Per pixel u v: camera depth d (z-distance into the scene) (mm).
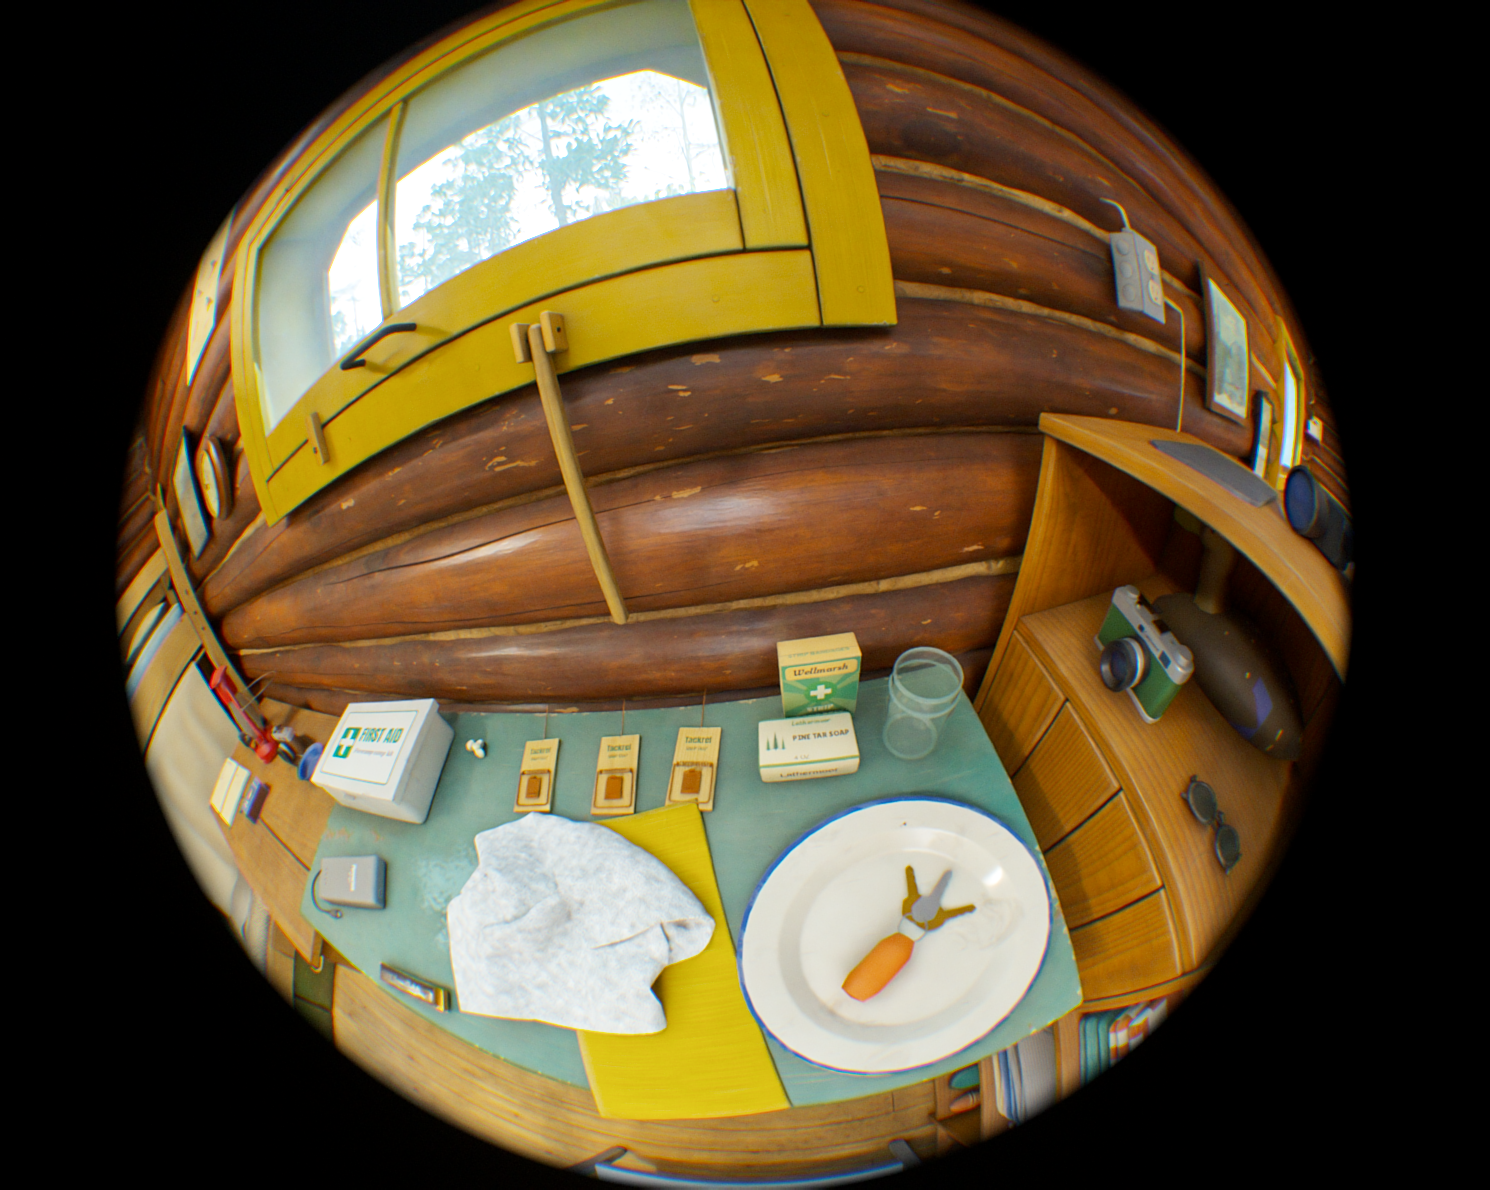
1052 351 265
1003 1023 80
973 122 125
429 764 339
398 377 230
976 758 308
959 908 188
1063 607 361
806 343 278
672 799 328
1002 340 268
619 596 341
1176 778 139
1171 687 175
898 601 454
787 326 246
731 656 460
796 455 373
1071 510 298
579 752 390
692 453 367
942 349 274
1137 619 232
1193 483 114
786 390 301
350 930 124
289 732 394
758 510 368
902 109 136
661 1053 115
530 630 473
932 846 244
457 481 322
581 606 414
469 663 472
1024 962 117
